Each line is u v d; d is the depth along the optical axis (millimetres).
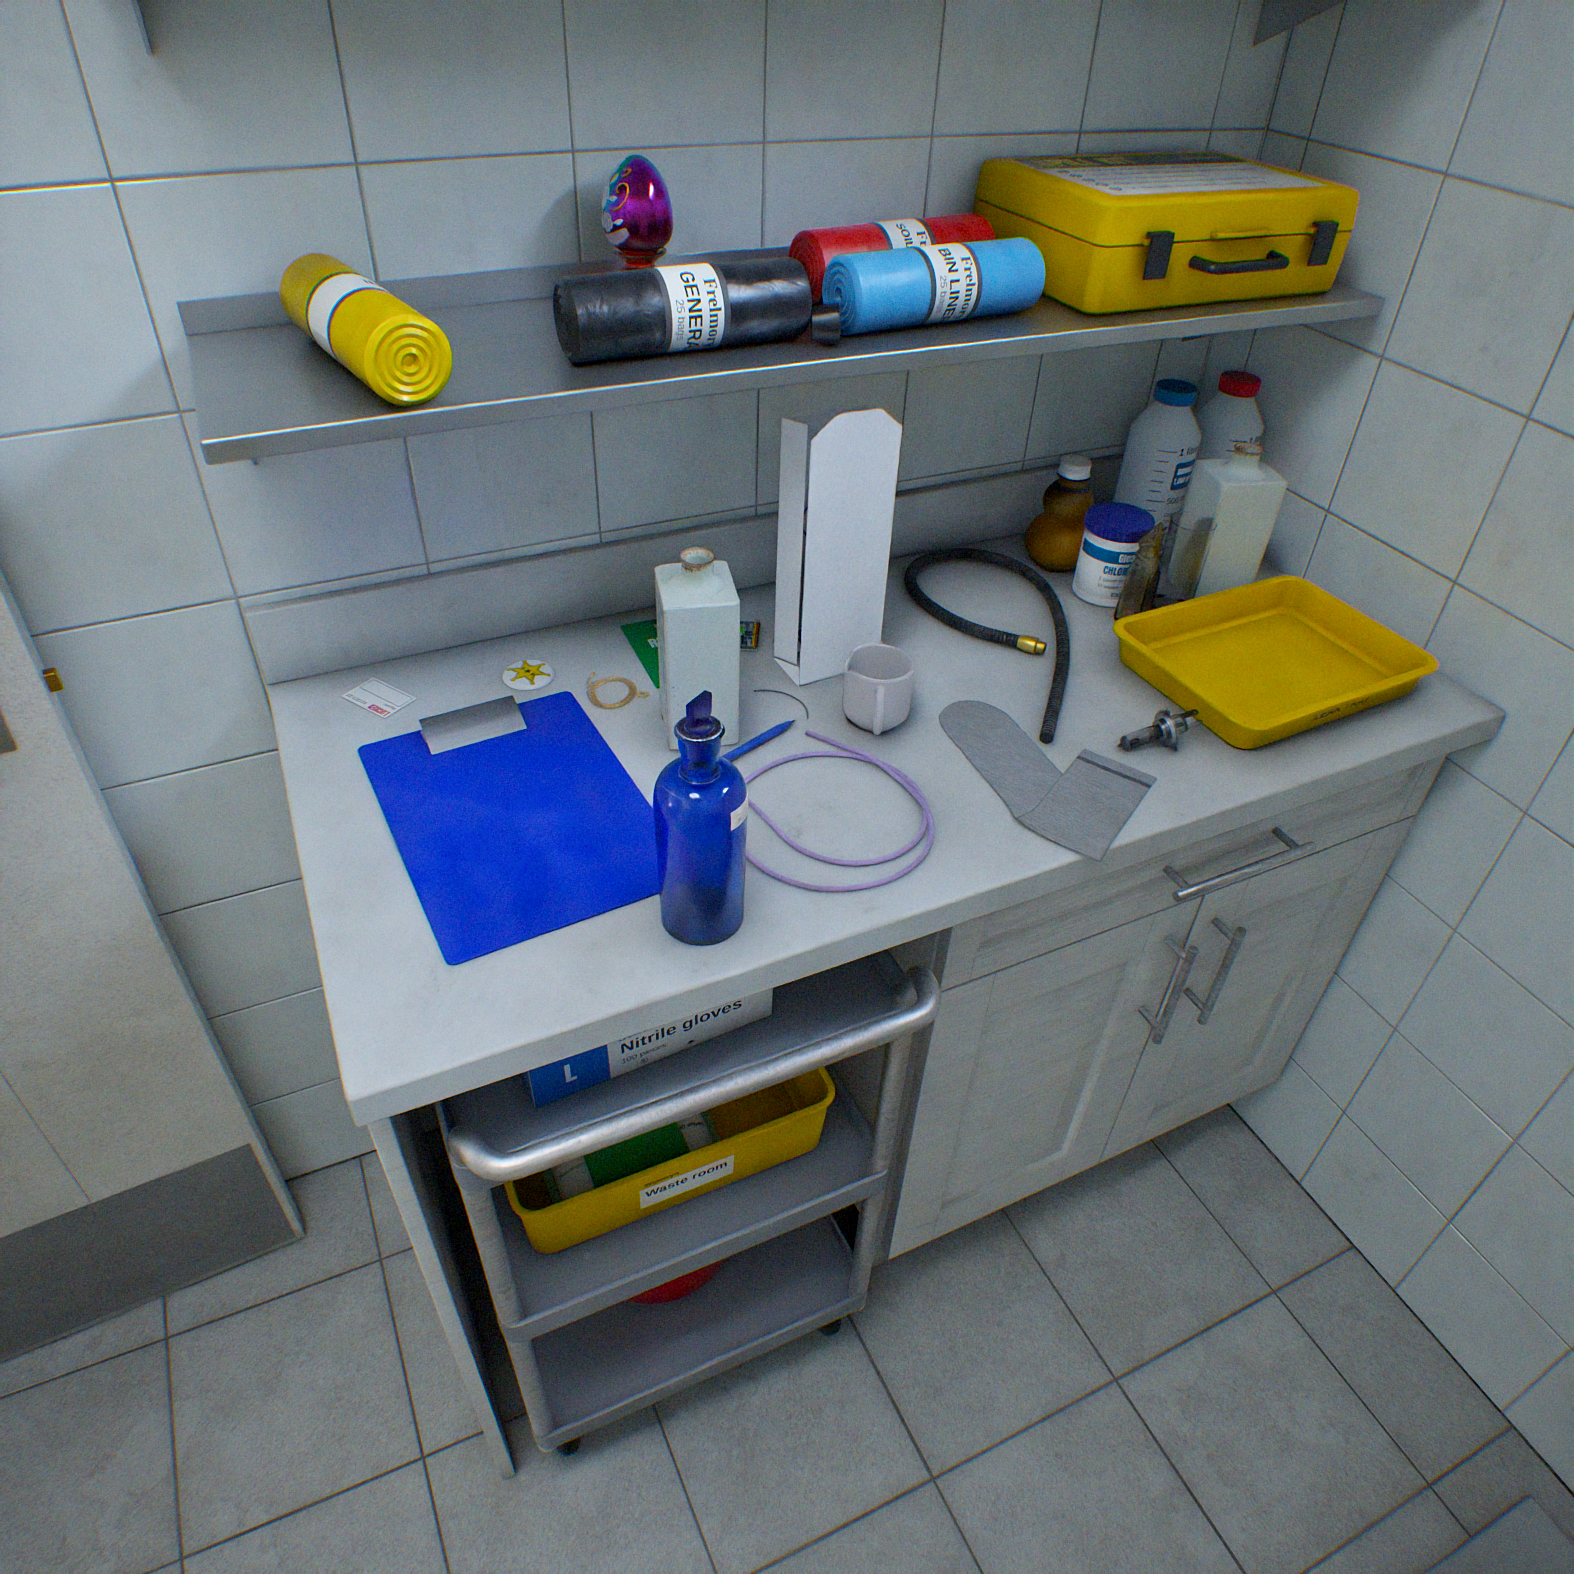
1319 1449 1459
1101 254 1074
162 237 932
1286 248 1165
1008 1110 1381
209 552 1107
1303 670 1294
